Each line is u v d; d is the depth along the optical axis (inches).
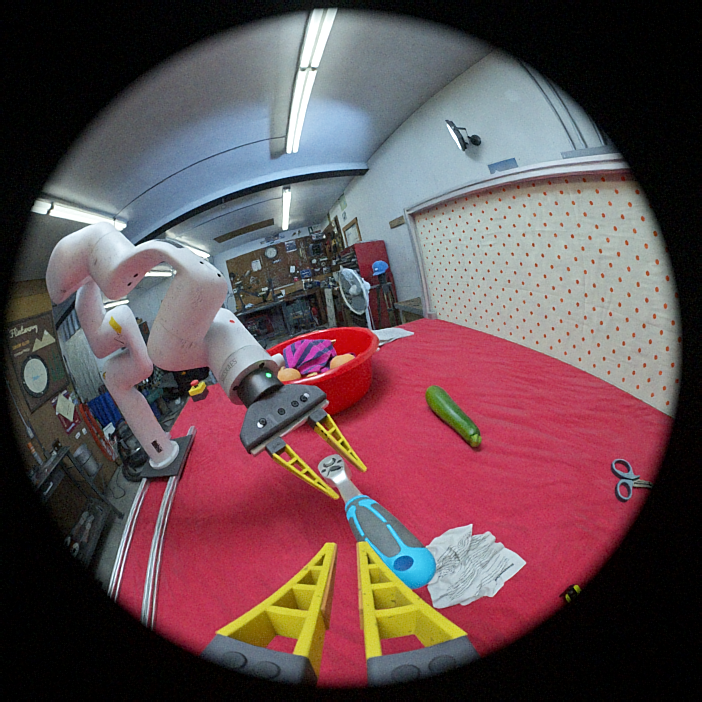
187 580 4.37
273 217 151.03
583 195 5.76
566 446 8.07
